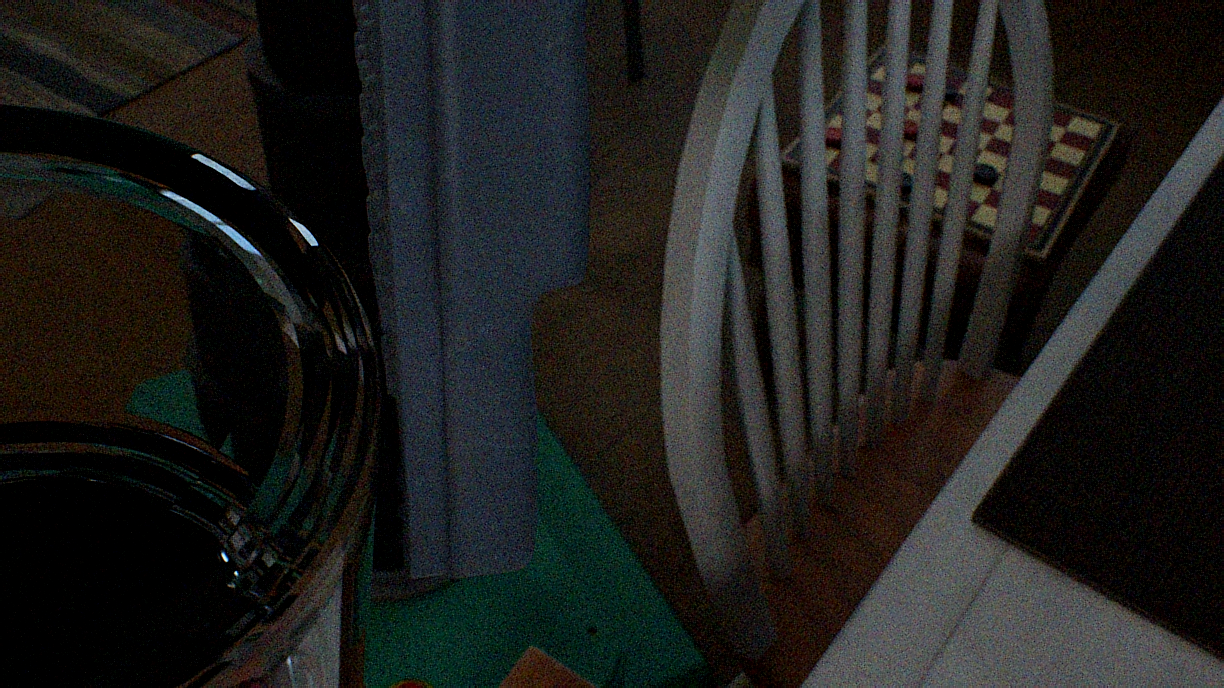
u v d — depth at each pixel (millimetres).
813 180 747
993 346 1029
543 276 87
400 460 95
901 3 769
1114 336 634
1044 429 583
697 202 619
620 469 1536
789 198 1364
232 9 2299
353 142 804
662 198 1952
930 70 838
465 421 91
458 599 1097
